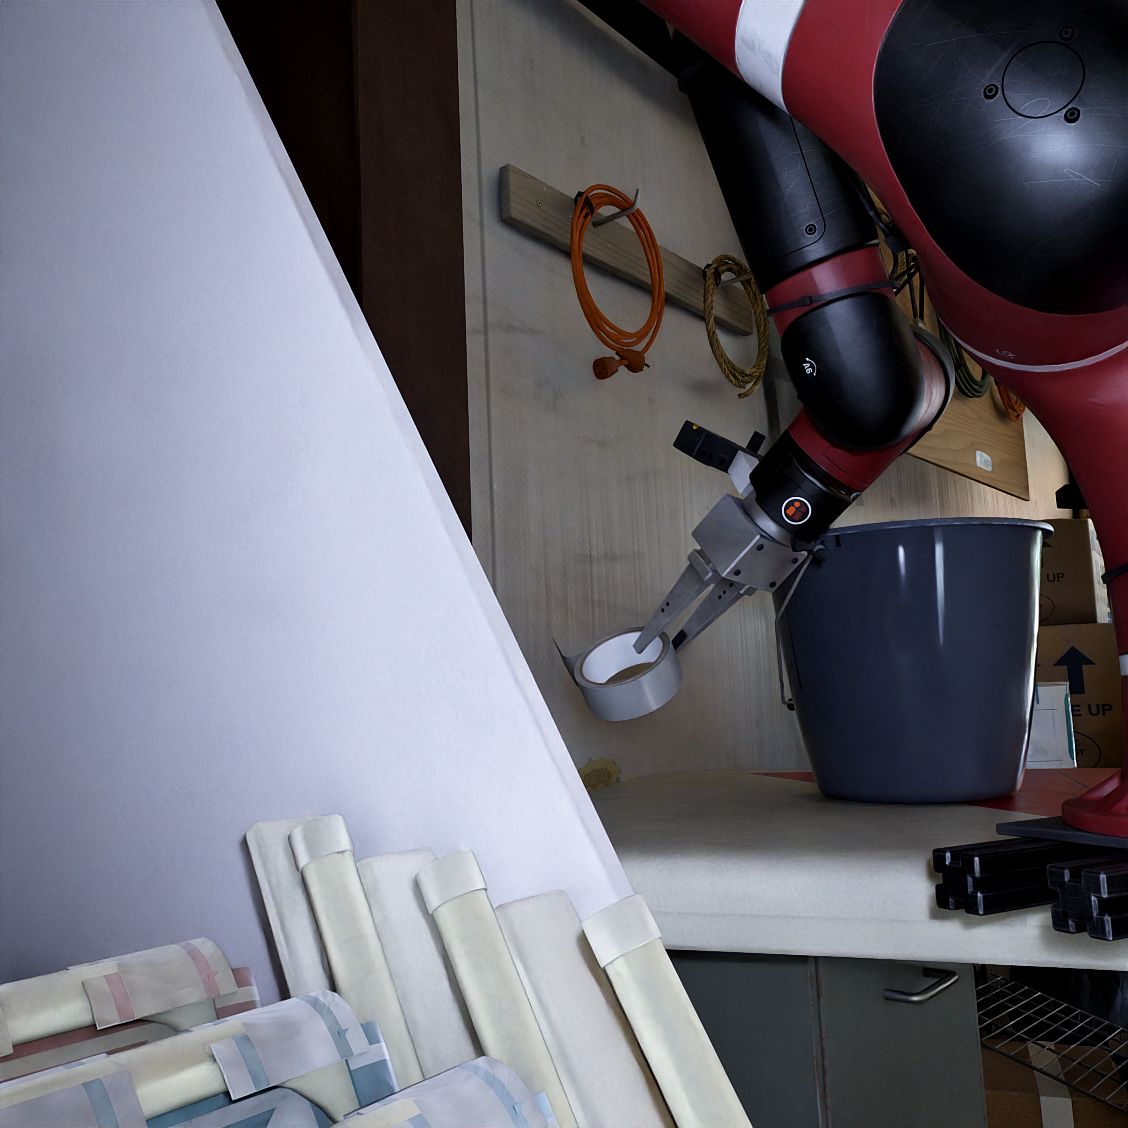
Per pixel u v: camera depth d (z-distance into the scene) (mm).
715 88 714
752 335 2376
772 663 2272
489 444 1659
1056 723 1599
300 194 533
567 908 436
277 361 543
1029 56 432
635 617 1910
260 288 547
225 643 590
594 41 2028
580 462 1837
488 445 1657
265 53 1355
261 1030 367
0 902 785
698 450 921
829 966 963
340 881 438
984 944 690
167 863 642
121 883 677
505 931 408
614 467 1913
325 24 1292
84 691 689
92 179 637
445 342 1187
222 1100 363
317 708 544
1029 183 441
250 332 555
